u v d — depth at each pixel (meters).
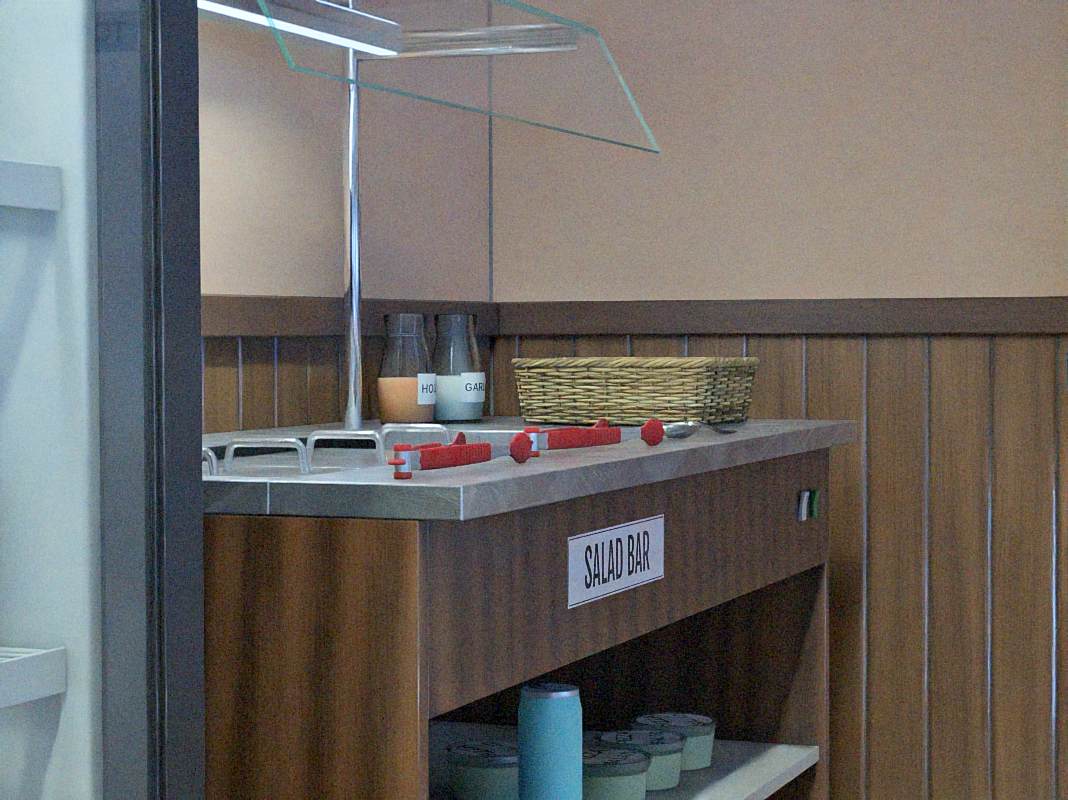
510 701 3.329
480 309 3.574
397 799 1.873
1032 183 3.341
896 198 3.417
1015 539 3.364
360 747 1.884
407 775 1.868
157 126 1.455
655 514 2.437
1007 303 3.338
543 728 2.517
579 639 2.219
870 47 3.424
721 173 3.518
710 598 2.630
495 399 3.671
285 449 2.671
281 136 2.992
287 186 3.009
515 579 2.059
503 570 2.032
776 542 2.899
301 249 3.048
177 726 1.480
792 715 3.169
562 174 3.617
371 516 1.873
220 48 2.838
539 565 2.115
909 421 3.418
